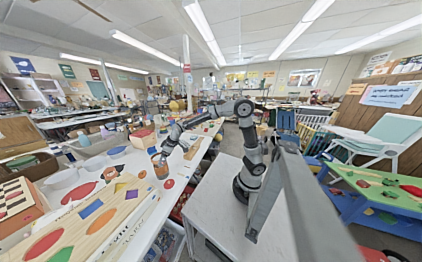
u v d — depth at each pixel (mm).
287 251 323
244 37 2498
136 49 3146
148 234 324
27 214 306
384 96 1230
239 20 1911
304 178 107
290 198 97
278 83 4686
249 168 420
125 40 2447
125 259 273
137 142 797
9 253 219
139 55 3661
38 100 3636
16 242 293
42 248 233
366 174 836
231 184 574
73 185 499
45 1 1446
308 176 109
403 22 1799
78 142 785
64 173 528
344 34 2298
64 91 4181
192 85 6399
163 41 2681
